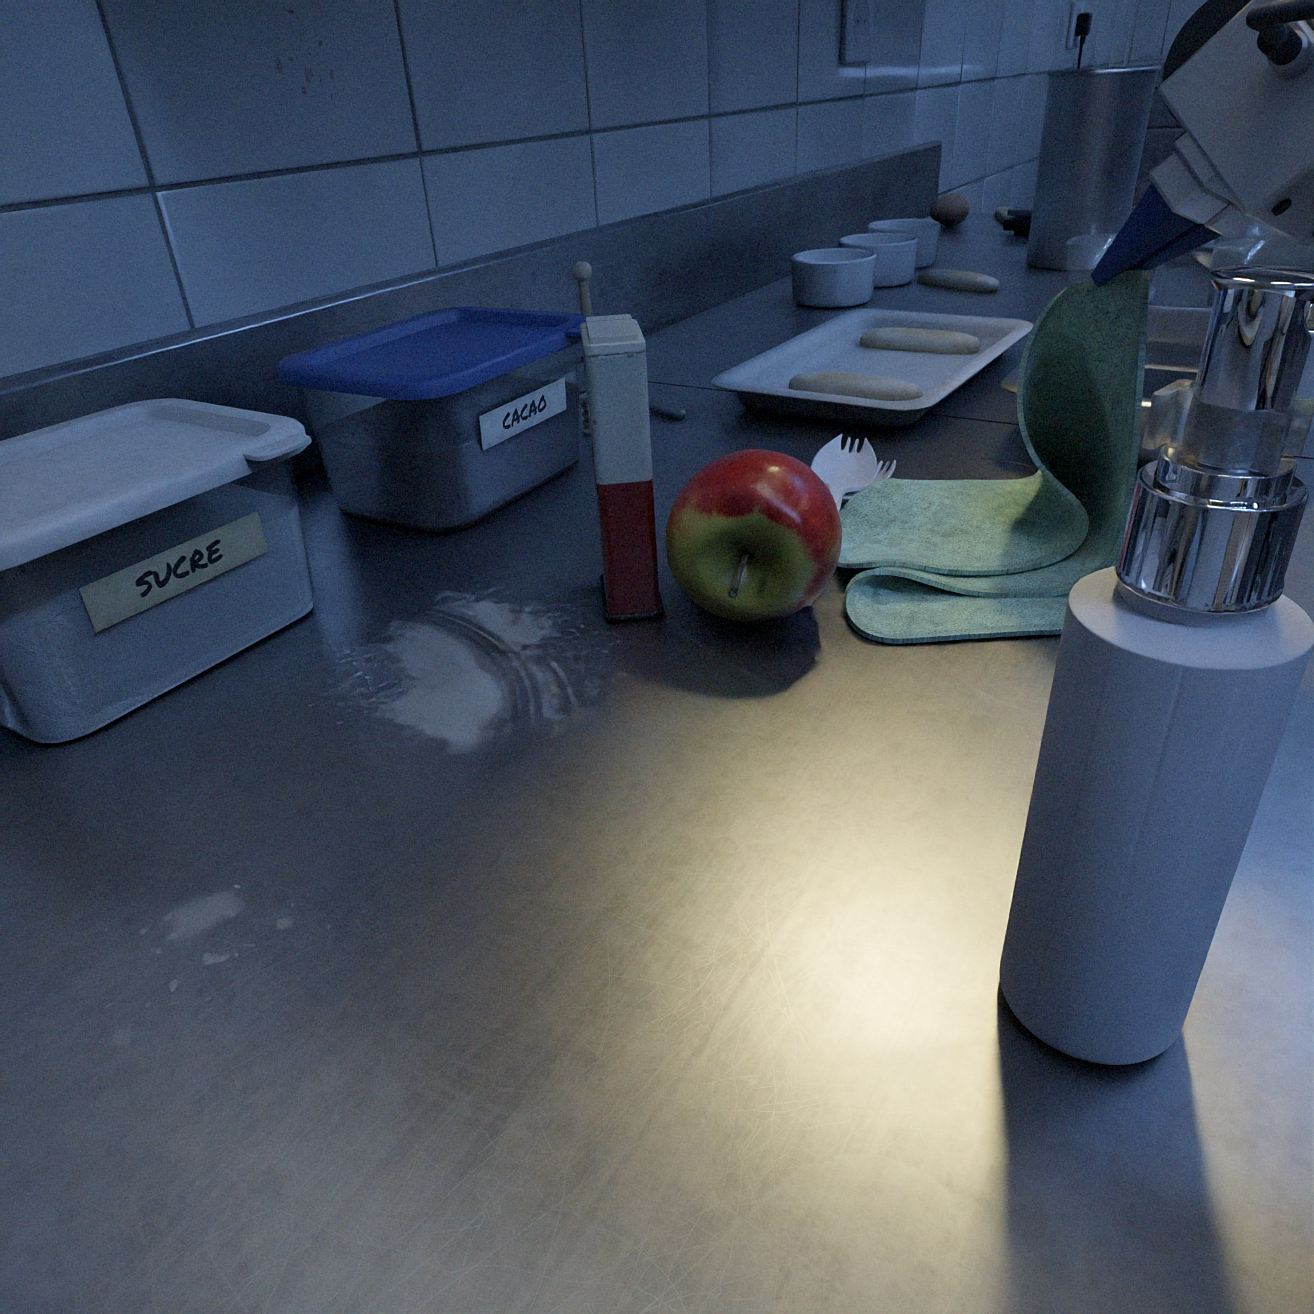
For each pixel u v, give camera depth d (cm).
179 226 53.4
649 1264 20.2
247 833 32.7
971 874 29.3
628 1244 20.5
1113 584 19.7
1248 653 17.6
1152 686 18.1
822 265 95.2
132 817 33.7
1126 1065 23.5
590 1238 20.7
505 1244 20.7
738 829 31.6
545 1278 20.0
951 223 139.2
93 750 37.3
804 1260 20.1
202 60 52.3
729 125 98.7
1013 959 24.1
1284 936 26.7
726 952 27.2
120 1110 23.9
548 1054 24.6
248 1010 26.3
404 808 33.4
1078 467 51.3
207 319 56.0
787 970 26.5
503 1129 22.9
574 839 31.6
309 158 59.2
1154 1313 18.9
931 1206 20.9
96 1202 21.9
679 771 34.3
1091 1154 21.7
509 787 34.0
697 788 33.5
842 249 101.4
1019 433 62.8
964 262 115.3
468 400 58.9
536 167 76.2
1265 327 15.8
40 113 46.4
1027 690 37.6
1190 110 33.5
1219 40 32.6
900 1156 21.9
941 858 29.9
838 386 69.9
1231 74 32.5
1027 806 31.8
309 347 60.7
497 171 72.8
